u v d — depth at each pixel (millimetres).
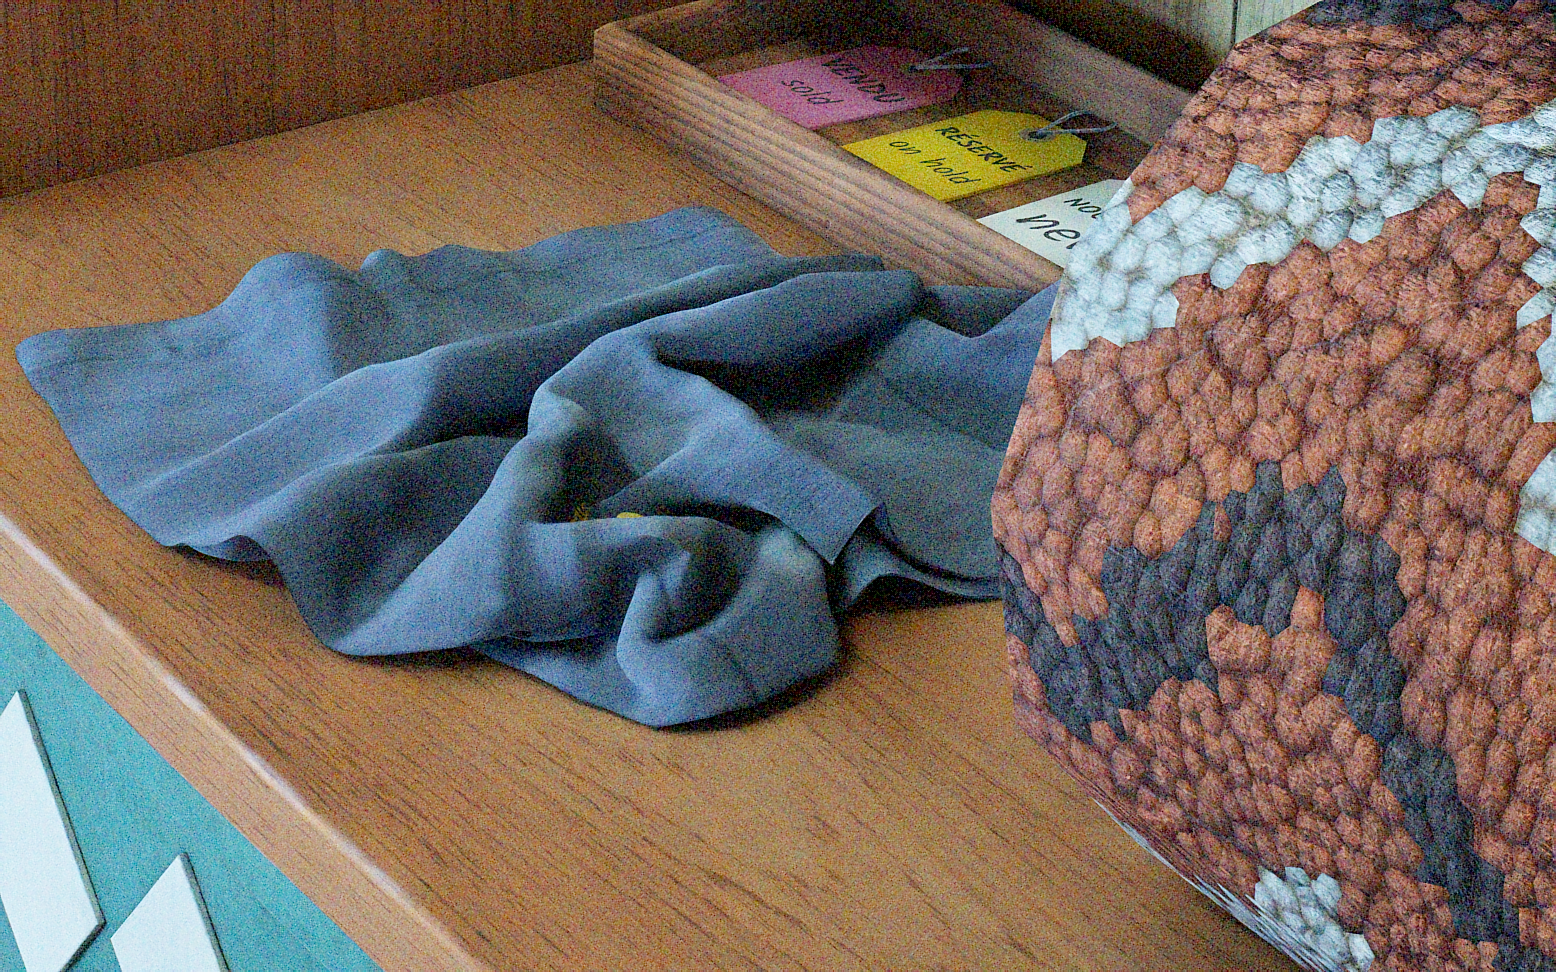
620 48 1343
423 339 1189
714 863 952
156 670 1024
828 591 1066
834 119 1336
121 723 1124
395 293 1206
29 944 1236
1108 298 836
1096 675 853
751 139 1294
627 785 982
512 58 1386
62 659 1150
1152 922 934
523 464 1057
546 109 1361
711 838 961
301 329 1173
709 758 994
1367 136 813
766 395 1158
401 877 941
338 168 1311
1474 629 744
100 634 1048
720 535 1054
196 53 1309
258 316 1191
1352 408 776
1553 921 729
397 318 1199
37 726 1198
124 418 1142
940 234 1225
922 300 1178
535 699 1017
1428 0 850
